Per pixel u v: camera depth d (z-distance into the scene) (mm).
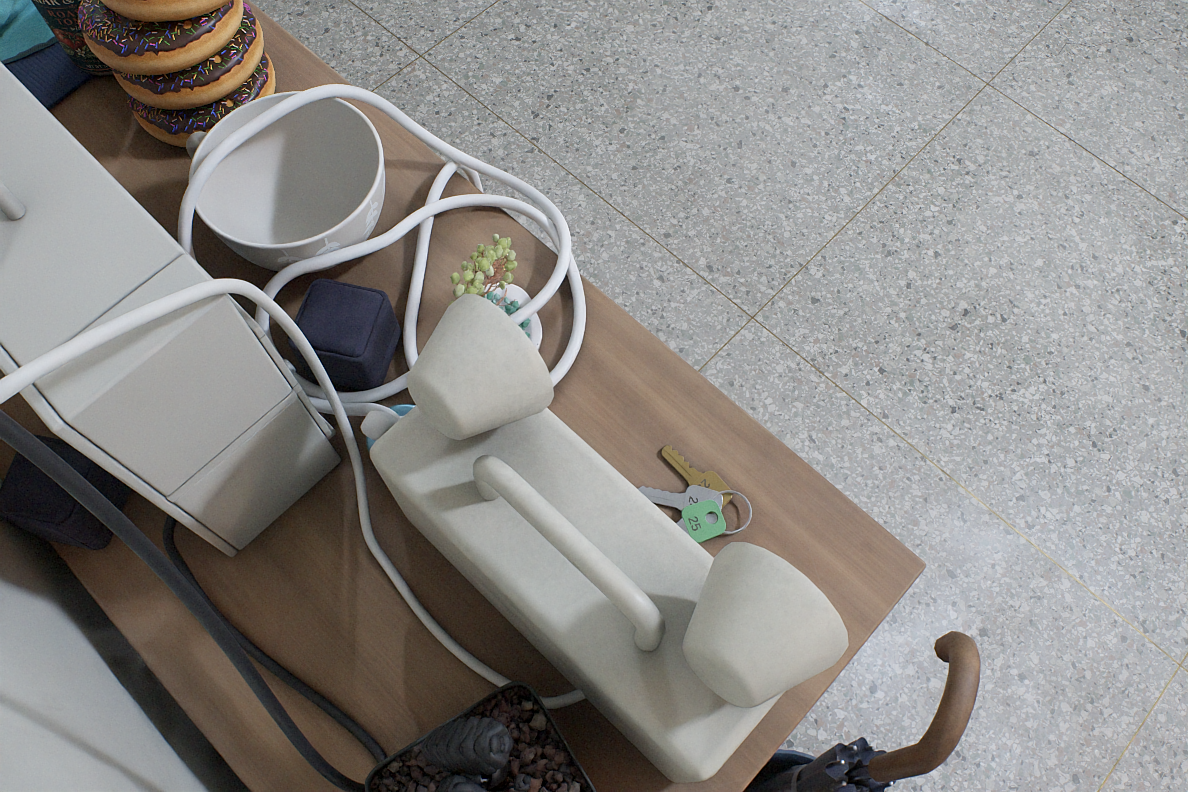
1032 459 1622
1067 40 2042
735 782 476
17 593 481
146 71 560
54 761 360
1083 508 1586
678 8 2056
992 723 1437
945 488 1598
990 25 2055
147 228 375
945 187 1864
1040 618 1506
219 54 589
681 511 534
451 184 629
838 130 1919
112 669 518
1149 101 1973
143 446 387
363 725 485
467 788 364
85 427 351
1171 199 1864
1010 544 1558
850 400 1665
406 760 407
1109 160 1902
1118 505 1589
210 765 530
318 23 2025
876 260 1788
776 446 554
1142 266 1794
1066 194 1863
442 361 383
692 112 1932
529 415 409
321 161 602
